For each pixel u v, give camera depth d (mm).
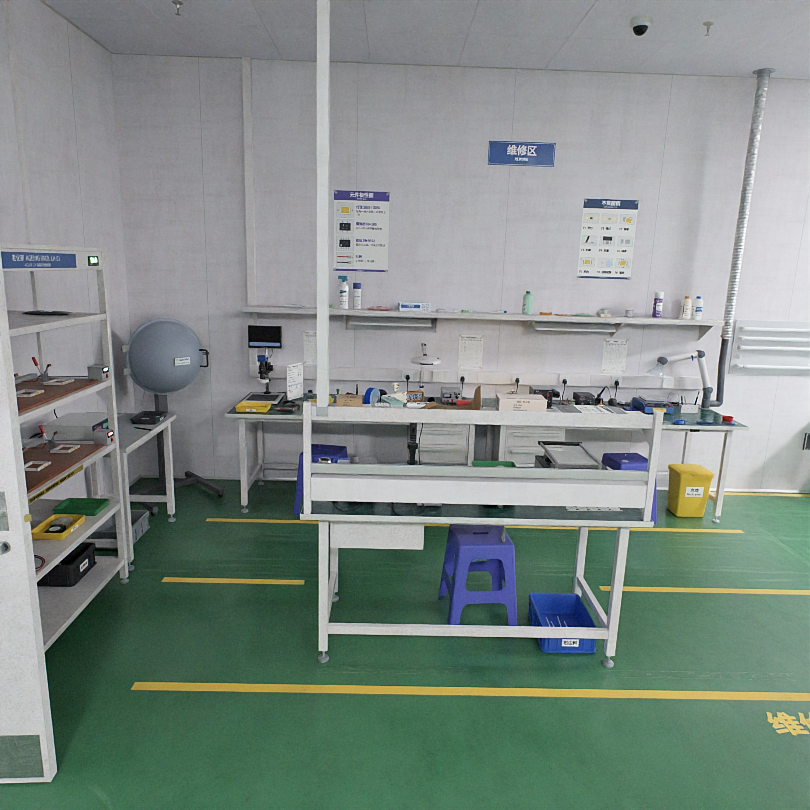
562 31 3766
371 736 2388
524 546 4059
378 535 2762
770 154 4647
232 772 2200
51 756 2127
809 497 5123
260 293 4817
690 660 2917
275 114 4537
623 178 4670
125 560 3427
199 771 2200
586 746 2371
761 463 5183
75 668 2727
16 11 3323
